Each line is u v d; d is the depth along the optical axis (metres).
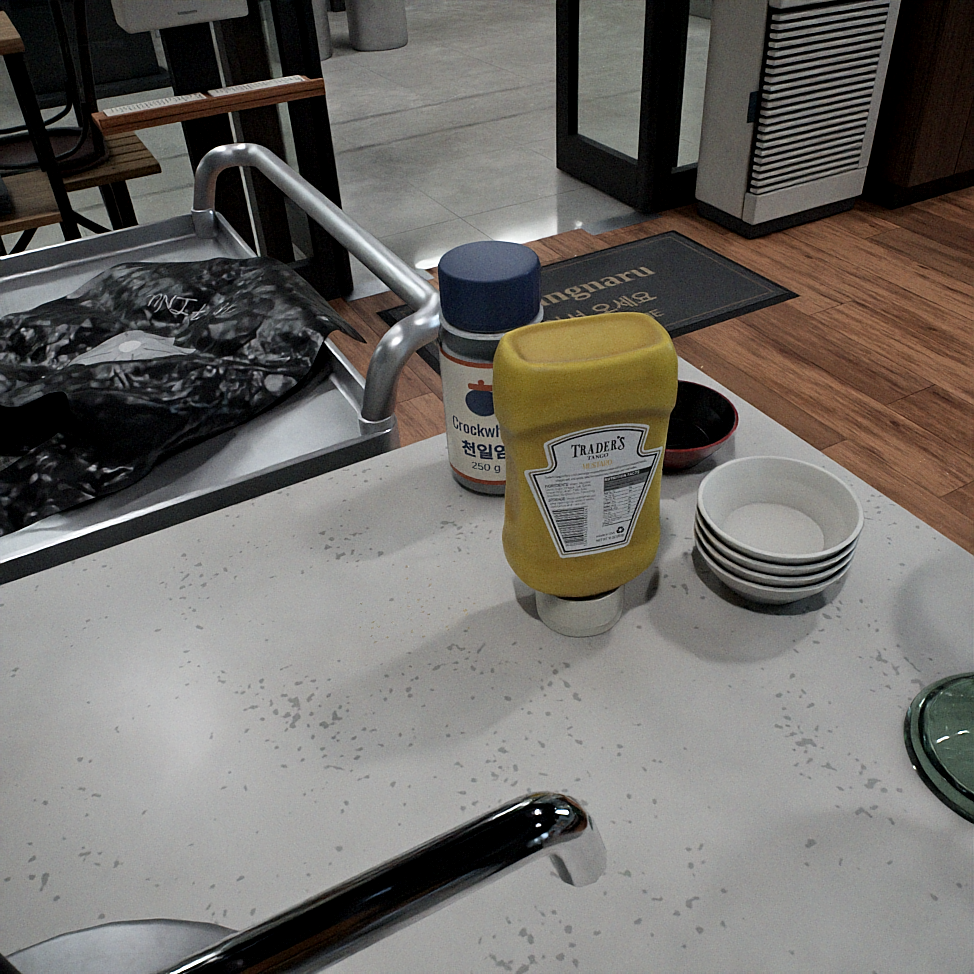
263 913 0.318
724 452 0.525
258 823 0.347
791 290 2.658
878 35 2.729
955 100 2.887
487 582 0.448
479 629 0.423
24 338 0.758
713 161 2.956
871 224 3.024
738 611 0.425
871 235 2.952
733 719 0.376
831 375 2.276
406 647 0.416
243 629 0.429
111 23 4.751
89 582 0.460
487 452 0.477
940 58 2.752
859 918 0.308
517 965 0.301
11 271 0.887
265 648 0.419
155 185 3.647
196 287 0.806
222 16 1.871
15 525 0.574
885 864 0.323
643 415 0.347
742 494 0.443
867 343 2.395
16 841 0.344
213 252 0.917
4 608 0.447
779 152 2.814
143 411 0.603
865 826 0.335
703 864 0.326
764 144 2.739
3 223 1.826
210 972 0.101
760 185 2.821
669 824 0.339
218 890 0.326
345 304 2.707
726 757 0.362
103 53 4.808
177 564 0.468
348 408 0.672
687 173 3.145
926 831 0.332
